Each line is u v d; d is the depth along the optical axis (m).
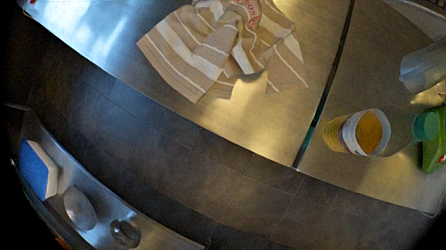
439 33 0.703
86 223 0.879
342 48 0.533
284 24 0.536
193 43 0.519
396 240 1.030
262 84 0.504
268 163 1.220
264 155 0.468
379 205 1.126
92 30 0.542
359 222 1.105
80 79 1.335
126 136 1.249
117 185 1.172
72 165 1.002
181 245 0.918
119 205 0.962
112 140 1.241
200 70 0.496
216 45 0.478
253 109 0.491
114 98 1.304
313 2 0.556
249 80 0.506
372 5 0.561
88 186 0.977
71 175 0.986
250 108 0.492
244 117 0.488
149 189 1.175
